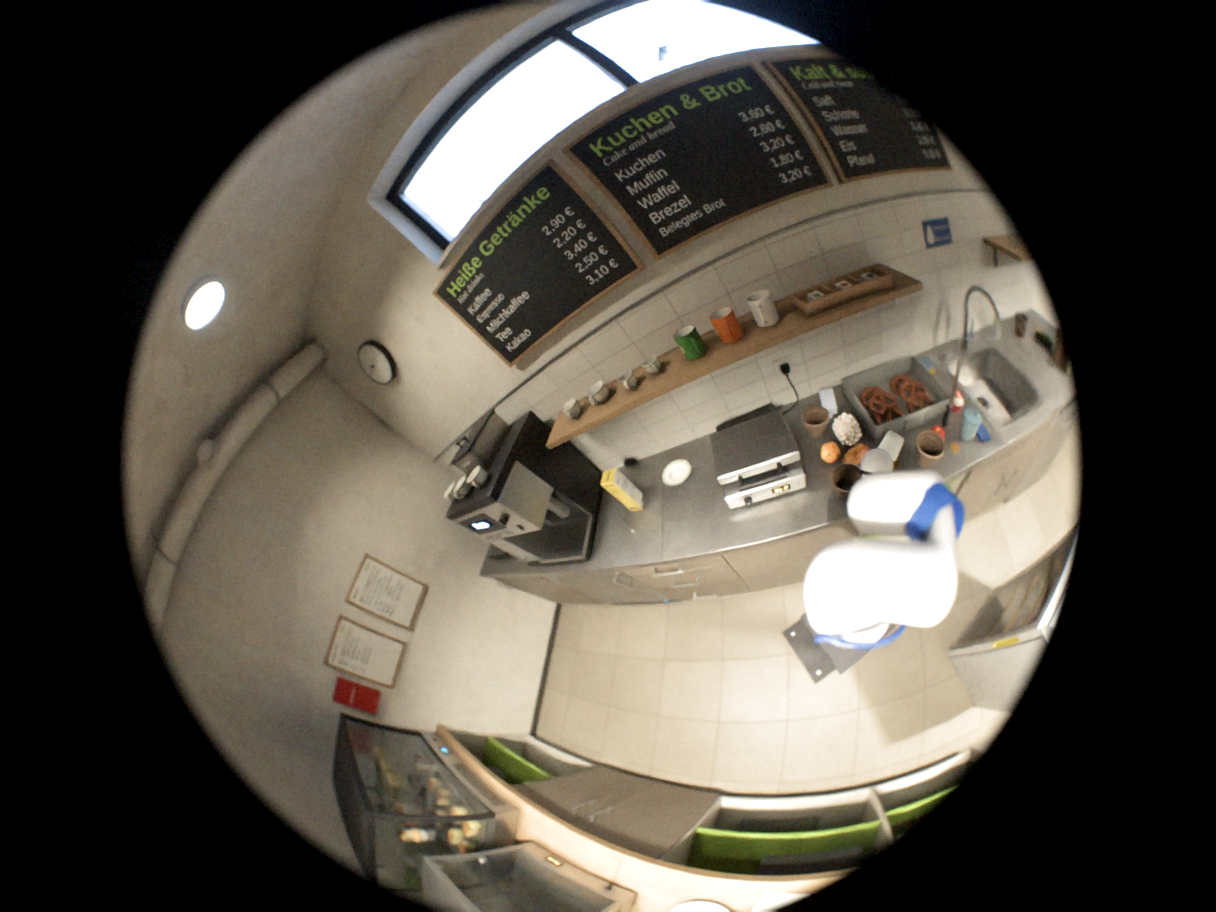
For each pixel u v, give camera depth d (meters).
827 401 0.826
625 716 1.336
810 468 0.813
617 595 1.670
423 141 0.383
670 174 0.468
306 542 0.932
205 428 0.370
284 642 0.593
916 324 0.533
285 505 0.871
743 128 0.285
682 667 1.383
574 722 1.472
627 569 1.198
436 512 1.724
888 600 0.138
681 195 0.516
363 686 0.837
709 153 0.386
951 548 0.101
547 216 0.613
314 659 0.699
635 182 0.505
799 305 0.586
